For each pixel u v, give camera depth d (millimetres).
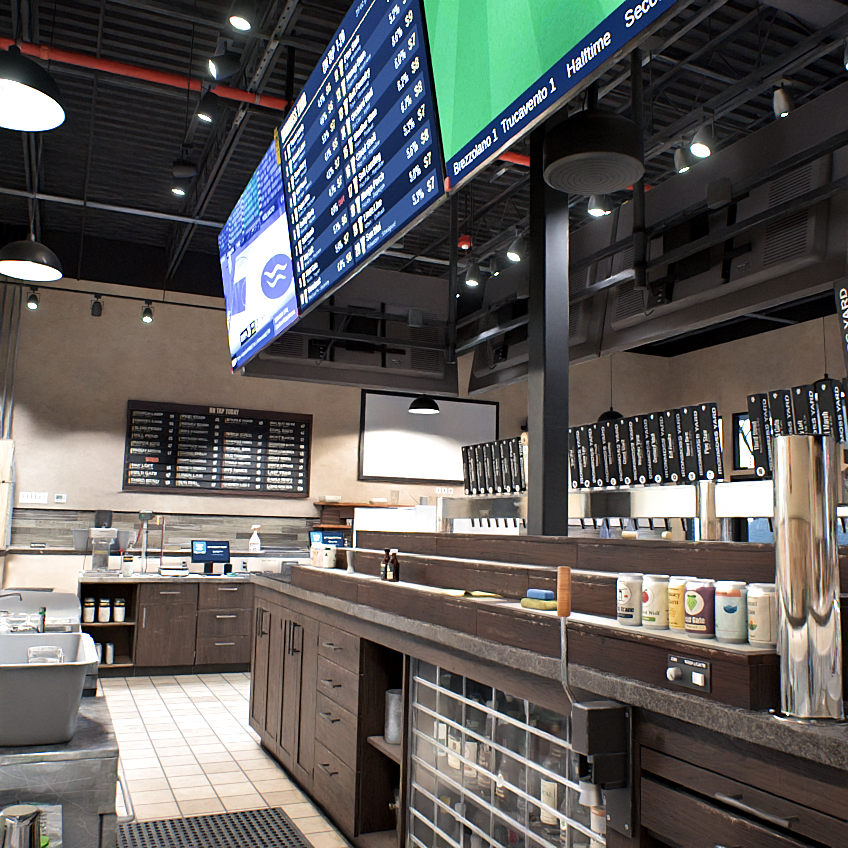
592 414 13132
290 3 4690
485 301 6377
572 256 5301
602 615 2156
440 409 11995
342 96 3243
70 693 1798
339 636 3594
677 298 4129
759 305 3660
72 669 1799
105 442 10116
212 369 10753
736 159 4032
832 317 10916
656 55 5155
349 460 11386
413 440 11766
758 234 3698
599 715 1742
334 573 3781
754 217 3471
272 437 10944
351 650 3439
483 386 6044
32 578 7214
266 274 4541
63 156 7939
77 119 7192
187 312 10701
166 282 10632
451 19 2386
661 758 1675
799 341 11395
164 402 10405
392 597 3080
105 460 10093
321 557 4220
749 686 1484
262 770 4468
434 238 10021
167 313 10594
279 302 4349
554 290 3480
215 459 10617
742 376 12332
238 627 7376
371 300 6186
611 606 2160
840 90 3500
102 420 10130
